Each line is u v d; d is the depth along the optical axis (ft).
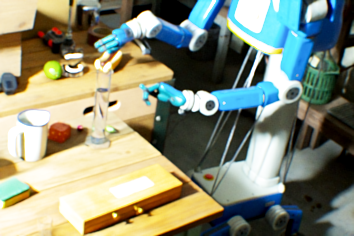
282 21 7.003
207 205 5.946
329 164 11.911
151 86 6.994
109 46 7.011
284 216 8.882
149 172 5.999
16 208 5.506
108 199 5.561
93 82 7.269
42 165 6.110
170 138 11.914
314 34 7.075
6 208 5.484
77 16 8.463
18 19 6.261
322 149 12.349
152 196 5.715
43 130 6.005
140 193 5.702
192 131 12.242
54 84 7.101
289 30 7.346
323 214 10.530
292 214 9.152
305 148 12.272
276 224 8.876
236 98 7.323
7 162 6.066
